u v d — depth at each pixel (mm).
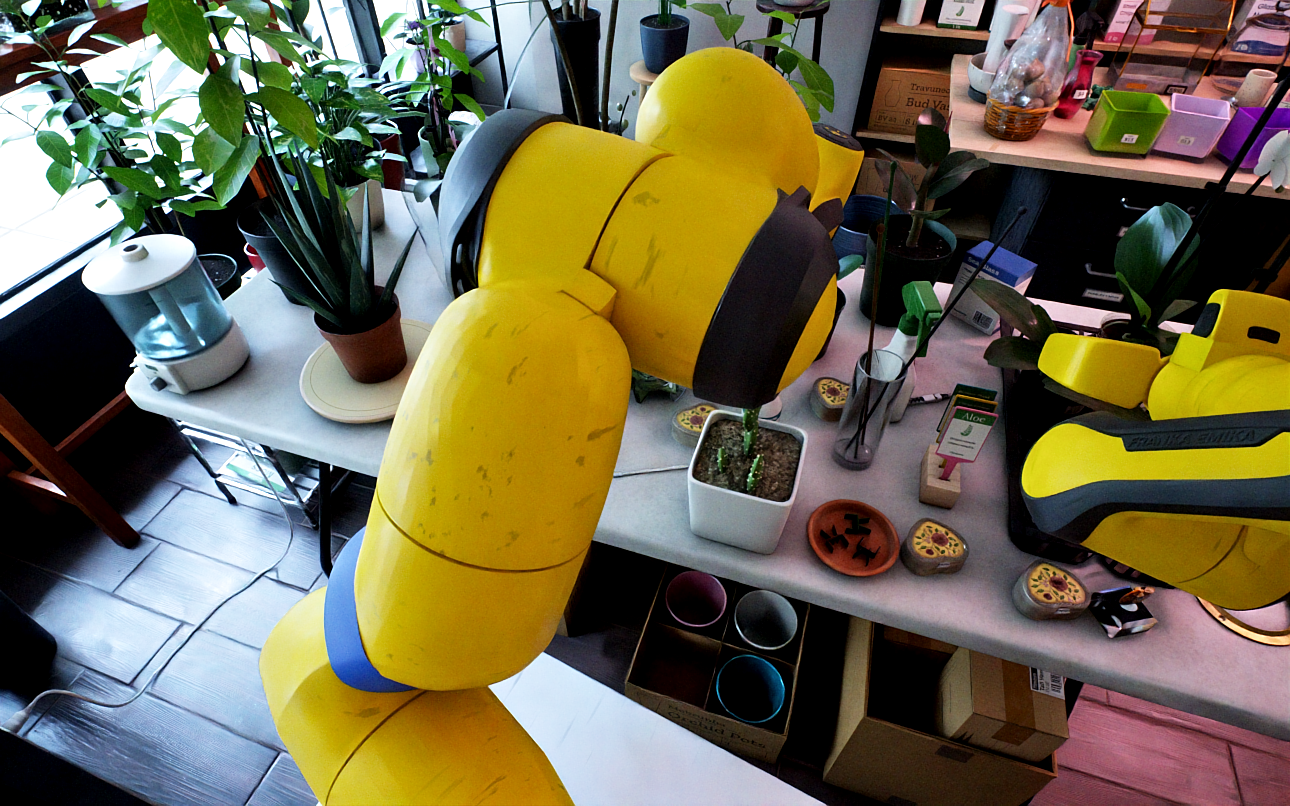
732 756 715
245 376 1188
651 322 317
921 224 1160
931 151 1049
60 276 1888
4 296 1814
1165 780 1375
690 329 312
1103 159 1667
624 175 318
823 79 1129
